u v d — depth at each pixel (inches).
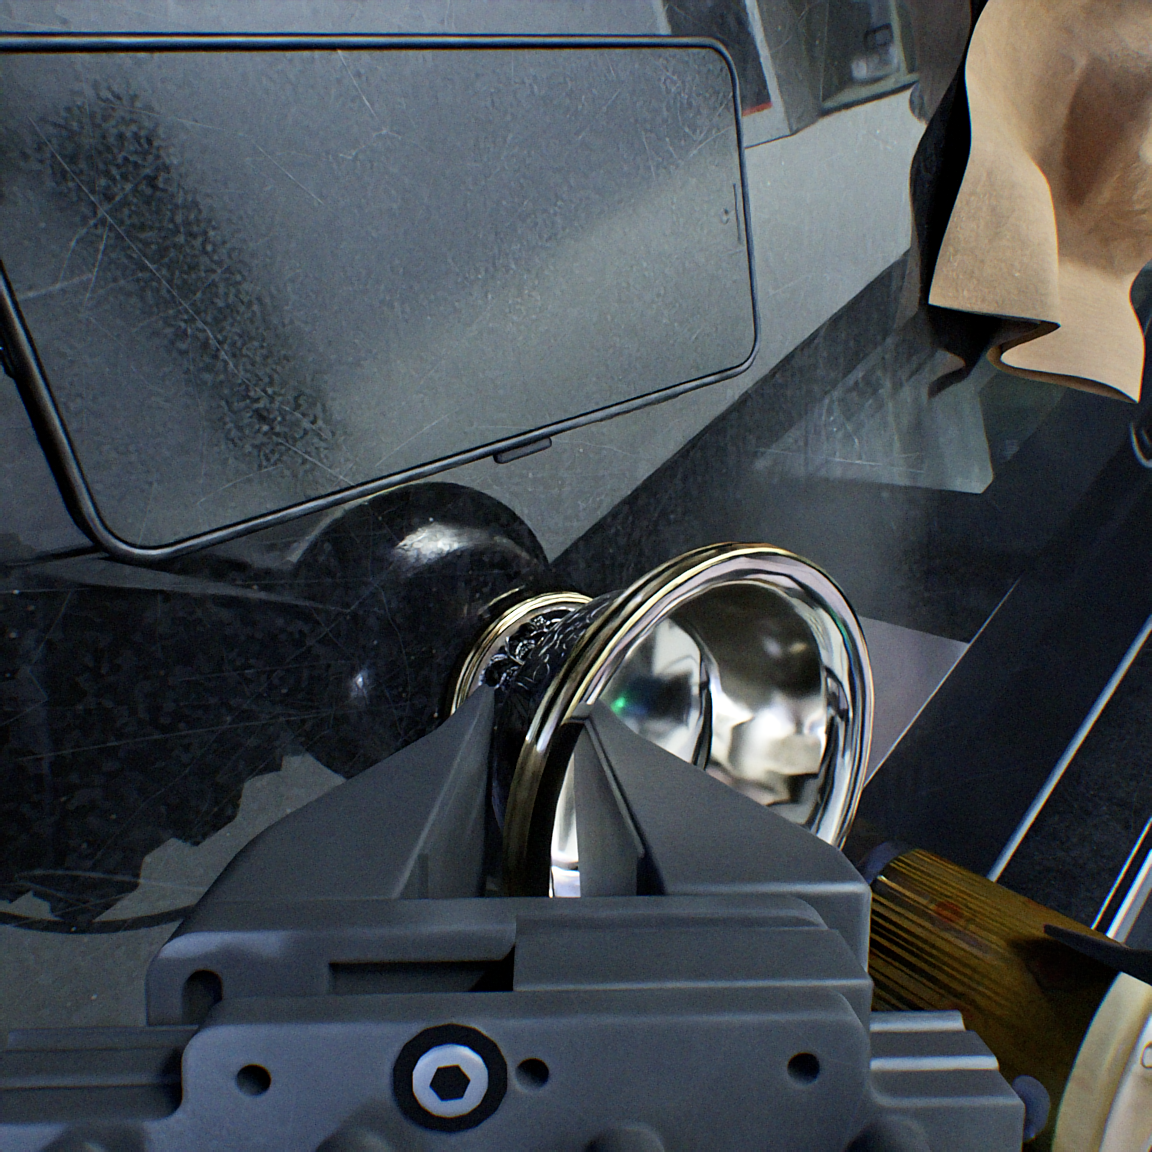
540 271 6.60
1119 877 14.66
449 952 2.73
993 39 10.48
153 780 5.86
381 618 6.74
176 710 5.87
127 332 4.94
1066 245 12.47
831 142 9.06
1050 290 10.58
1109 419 15.20
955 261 10.54
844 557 10.70
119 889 5.86
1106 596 16.74
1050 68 11.01
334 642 6.52
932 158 10.28
